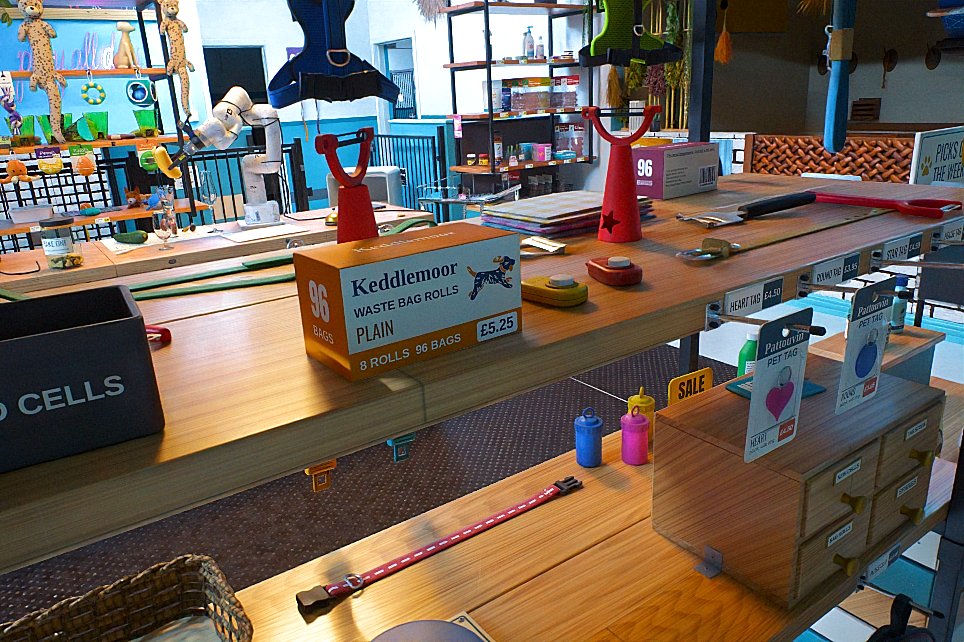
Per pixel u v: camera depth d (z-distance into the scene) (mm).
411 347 410
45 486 300
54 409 315
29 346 304
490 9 5045
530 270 616
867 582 816
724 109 6362
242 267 674
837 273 614
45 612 695
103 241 2845
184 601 772
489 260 431
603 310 496
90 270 2374
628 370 3710
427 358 419
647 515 925
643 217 814
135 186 4322
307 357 435
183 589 771
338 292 378
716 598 770
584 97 5770
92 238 6164
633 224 703
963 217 746
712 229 746
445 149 5529
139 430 336
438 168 5675
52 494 293
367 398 371
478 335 439
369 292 385
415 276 401
